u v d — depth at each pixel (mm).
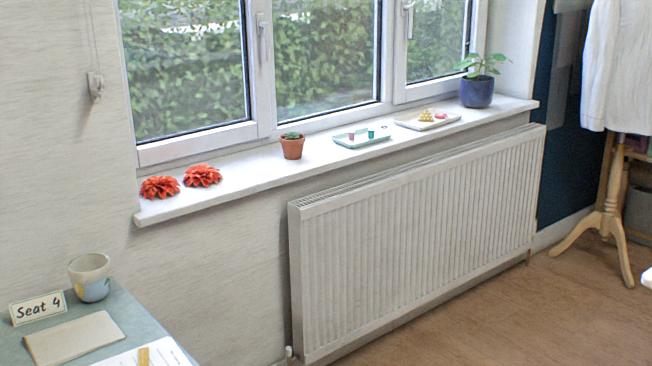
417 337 2612
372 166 2316
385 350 2535
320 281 2177
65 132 1573
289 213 2069
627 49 2627
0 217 1531
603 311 2766
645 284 1295
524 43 2776
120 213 1731
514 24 2792
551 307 2802
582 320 2706
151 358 1334
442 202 2485
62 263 1666
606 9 2570
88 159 1630
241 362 2181
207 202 1849
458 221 2601
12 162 1512
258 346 2211
